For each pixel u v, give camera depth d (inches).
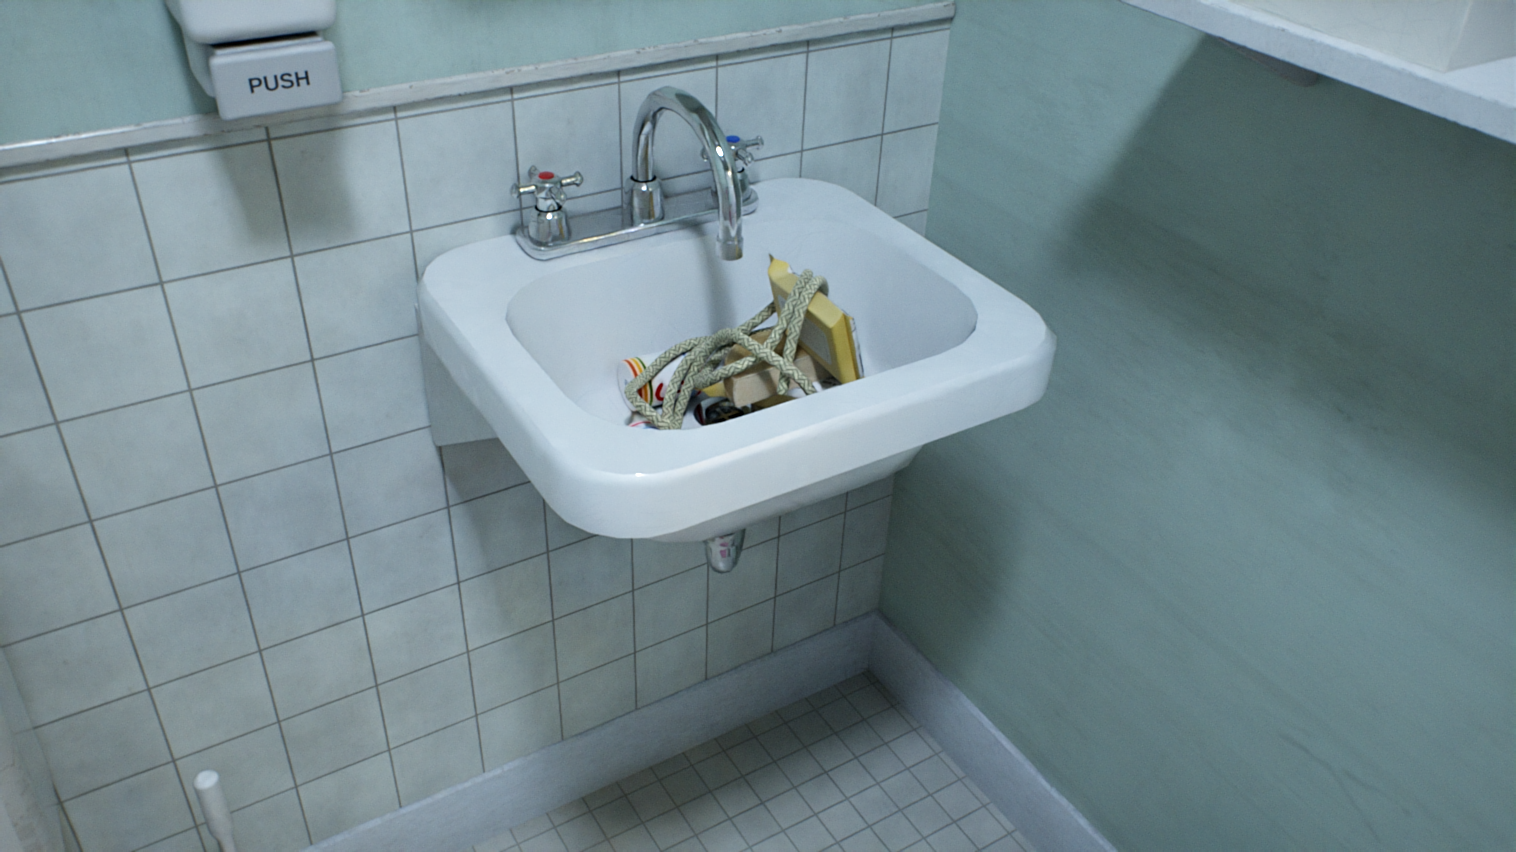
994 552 61.22
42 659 45.69
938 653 68.34
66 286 39.52
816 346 43.27
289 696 52.72
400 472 49.95
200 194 40.28
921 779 67.82
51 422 41.46
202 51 35.84
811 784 67.26
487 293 43.24
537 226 45.31
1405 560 41.32
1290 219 41.52
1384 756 44.27
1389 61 30.30
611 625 61.22
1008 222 53.66
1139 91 45.53
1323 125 39.53
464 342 40.66
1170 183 45.46
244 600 49.08
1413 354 39.03
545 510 55.10
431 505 51.61
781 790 66.85
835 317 41.64
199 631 48.69
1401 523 41.07
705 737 69.21
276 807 55.52
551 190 44.42
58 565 44.16
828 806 66.10
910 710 71.57
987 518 60.95
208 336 42.84
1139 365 49.32
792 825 65.01
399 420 48.68
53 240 38.62
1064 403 53.77
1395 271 38.78
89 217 38.84
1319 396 42.46
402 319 46.50
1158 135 45.33
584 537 57.21
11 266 38.36
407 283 45.85
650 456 35.65
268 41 35.91
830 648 71.30
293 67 35.99
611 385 47.19
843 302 49.75
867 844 64.20
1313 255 41.14
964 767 68.15
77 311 40.09
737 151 48.05
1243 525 46.96
